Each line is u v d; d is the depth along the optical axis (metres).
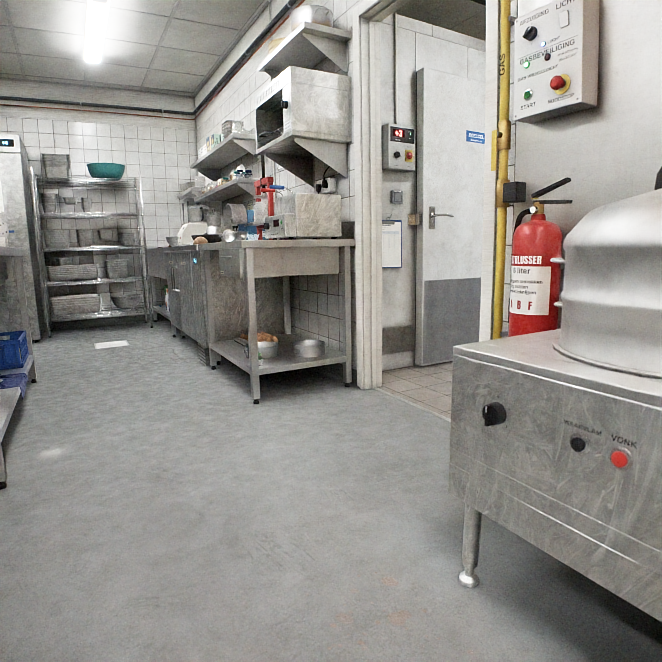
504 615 1.041
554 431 0.846
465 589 1.132
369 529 1.400
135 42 4.002
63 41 3.882
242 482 1.704
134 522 1.445
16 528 1.399
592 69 1.356
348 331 2.805
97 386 2.966
